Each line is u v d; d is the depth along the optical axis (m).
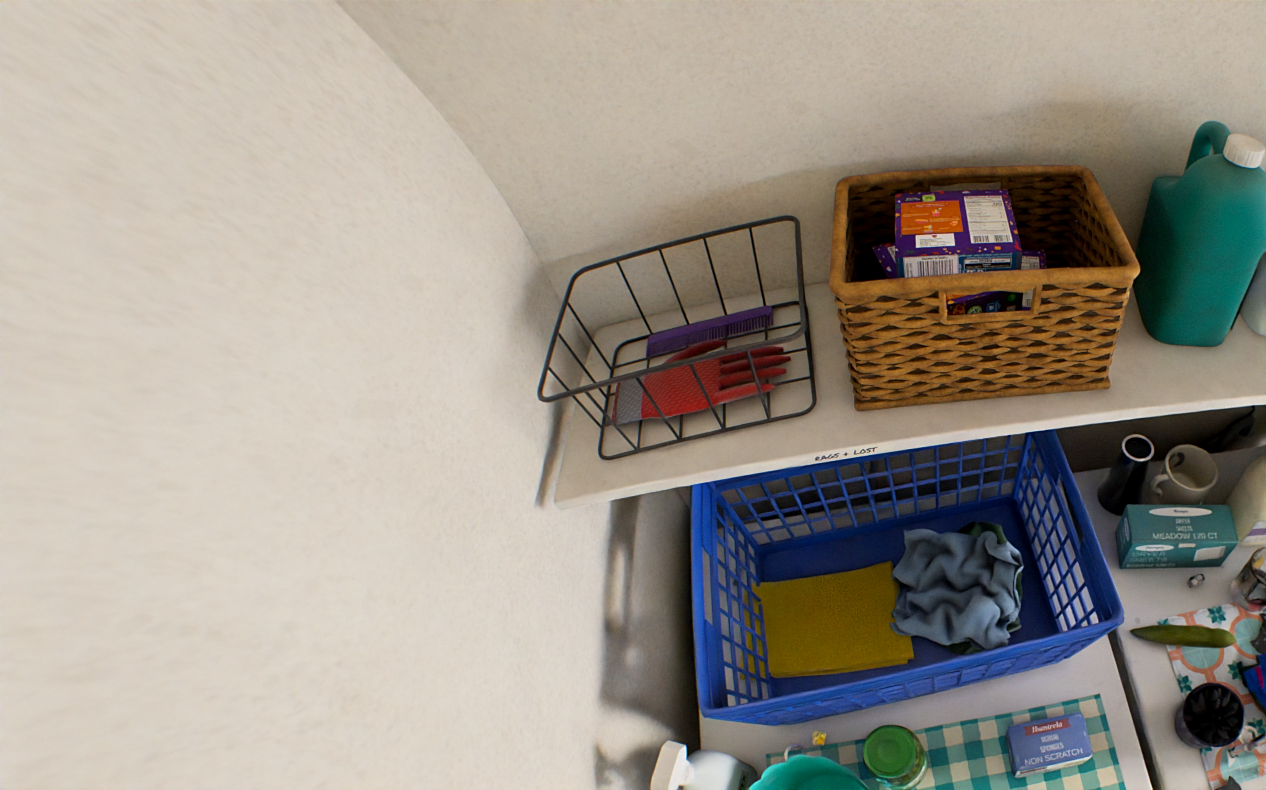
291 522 0.308
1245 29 0.570
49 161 0.283
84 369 0.268
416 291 0.411
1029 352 0.642
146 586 0.265
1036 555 1.041
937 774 0.881
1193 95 0.646
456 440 0.453
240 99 0.341
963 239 0.597
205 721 0.272
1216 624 1.029
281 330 0.322
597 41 0.443
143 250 0.291
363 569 0.341
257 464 0.300
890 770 0.754
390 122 0.414
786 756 0.872
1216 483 1.179
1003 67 0.582
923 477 1.250
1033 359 0.651
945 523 1.088
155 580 0.267
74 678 0.251
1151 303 0.741
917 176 0.639
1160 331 0.746
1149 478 1.173
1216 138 0.602
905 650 0.952
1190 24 0.560
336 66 0.392
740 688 0.921
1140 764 0.907
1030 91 0.615
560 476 0.609
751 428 0.656
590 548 0.721
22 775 0.244
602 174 0.554
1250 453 1.223
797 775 0.823
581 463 0.620
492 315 0.516
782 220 0.657
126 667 0.259
